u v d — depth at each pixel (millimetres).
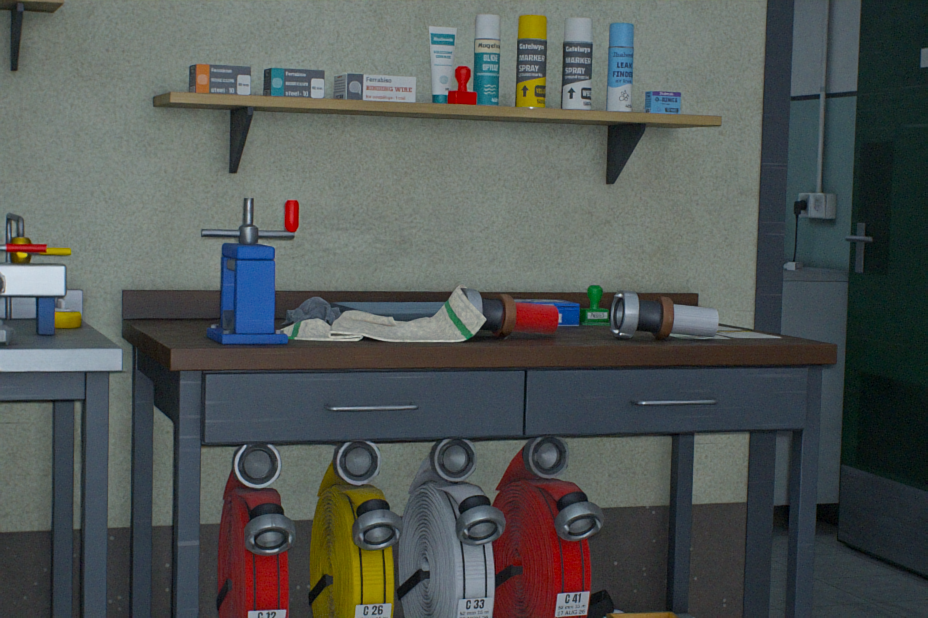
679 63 3856
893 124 5262
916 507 5129
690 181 3889
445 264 3709
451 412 3074
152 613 3555
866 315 5413
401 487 3718
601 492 3879
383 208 3652
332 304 3530
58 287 3057
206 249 3532
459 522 3225
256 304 2994
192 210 3516
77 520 3490
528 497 3436
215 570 3593
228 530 3332
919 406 5117
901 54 5220
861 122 5446
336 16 3583
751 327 3973
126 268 3481
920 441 5111
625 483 3897
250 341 2994
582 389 3157
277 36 3545
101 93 3435
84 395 2875
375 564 3213
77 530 3490
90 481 2886
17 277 3032
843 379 5768
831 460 5778
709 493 3972
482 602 3277
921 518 5103
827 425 5762
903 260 5205
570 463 3847
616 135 3764
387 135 3642
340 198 3619
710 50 3879
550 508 3385
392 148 3648
